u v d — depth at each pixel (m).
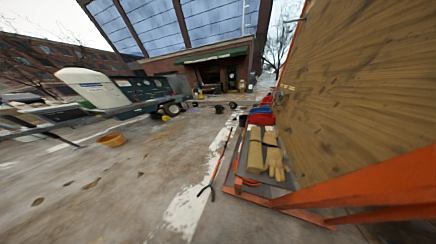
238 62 5.077
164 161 1.090
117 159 1.178
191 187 0.795
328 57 0.323
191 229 0.567
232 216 0.608
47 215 0.686
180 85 2.600
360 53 0.222
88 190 0.836
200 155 1.138
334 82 0.282
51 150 1.473
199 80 6.558
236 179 0.451
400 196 0.139
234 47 4.665
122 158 1.188
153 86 2.202
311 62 0.424
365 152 0.183
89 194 0.803
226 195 0.722
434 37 0.129
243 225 0.567
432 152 0.112
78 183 0.908
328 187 0.235
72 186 0.883
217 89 5.969
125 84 1.723
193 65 5.857
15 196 0.834
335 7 0.329
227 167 0.954
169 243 0.523
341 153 0.228
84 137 1.810
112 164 1.106
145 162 1.097
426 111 0.126
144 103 1.794
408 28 0.154
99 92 1.300
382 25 0.189
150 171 0.976
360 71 0.215
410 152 0.127
